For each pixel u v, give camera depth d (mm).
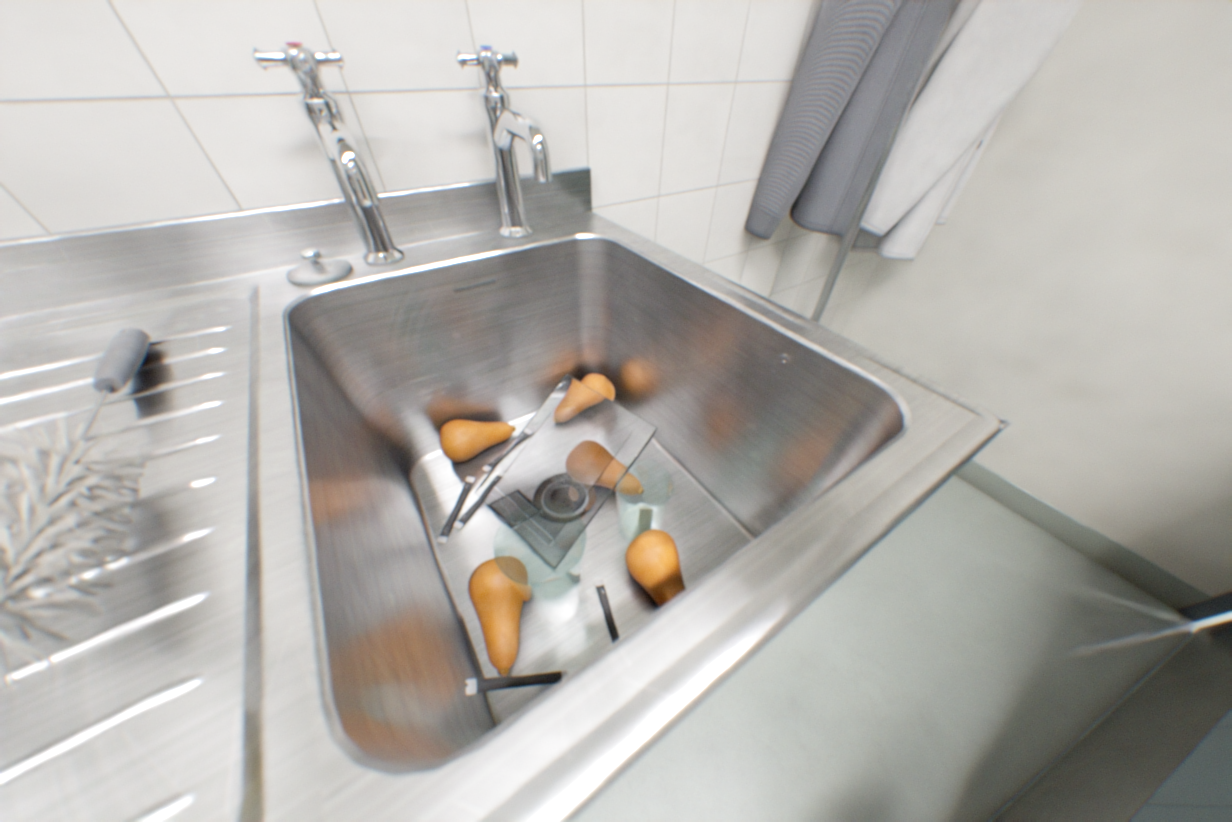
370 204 339
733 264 912
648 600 458
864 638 999
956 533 1222
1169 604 1062
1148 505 1025
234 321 373
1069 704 902
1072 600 1076
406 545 383
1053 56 872
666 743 843
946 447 254
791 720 875
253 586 187
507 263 508
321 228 445
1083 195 914
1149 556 1062
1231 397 855
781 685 923
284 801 132
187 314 381
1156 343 910
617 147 592
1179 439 938
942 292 1214
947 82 781
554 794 133
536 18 449
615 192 635
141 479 237
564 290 579
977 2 731
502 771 138
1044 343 1068
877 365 322
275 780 136
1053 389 1090
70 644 170
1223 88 729
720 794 786
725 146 699
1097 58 827
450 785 135
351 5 369
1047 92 898
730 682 926
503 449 628
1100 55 823
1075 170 909
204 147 372
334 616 188
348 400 452
